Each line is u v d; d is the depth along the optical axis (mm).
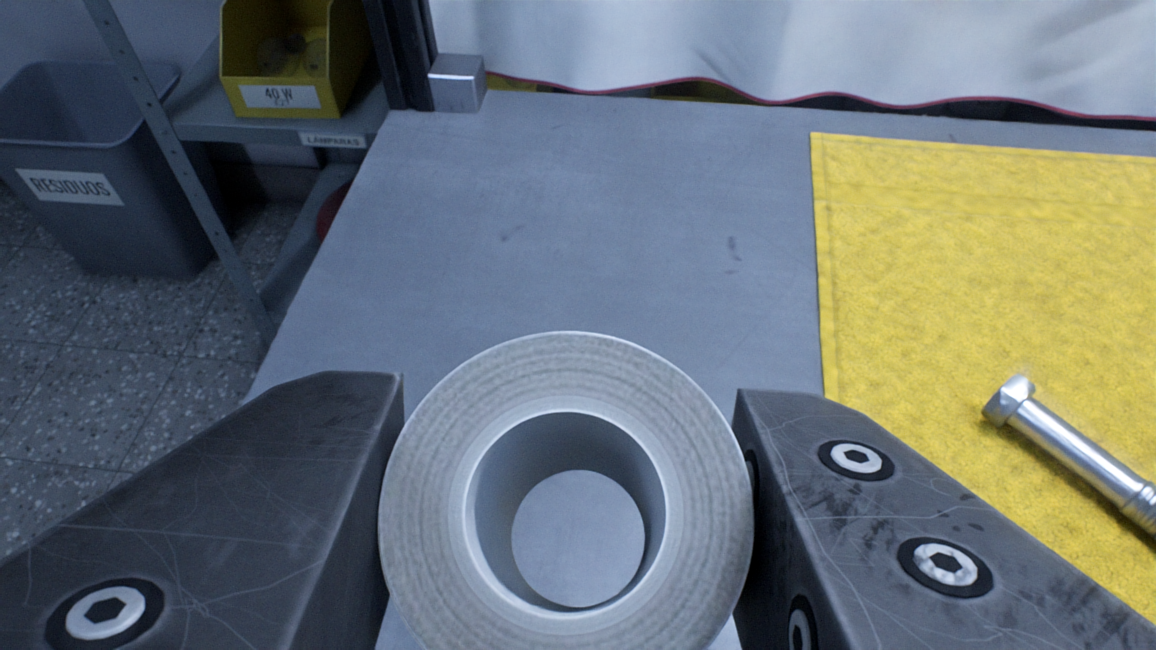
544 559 425
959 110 1022
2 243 1723
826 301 527
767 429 94
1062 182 593
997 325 509
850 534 76
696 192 606
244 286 1353
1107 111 639
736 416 103
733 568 86
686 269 556
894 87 649
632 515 440
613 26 646
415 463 91
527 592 116
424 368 510
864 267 546
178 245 1554
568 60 674
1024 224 566
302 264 1474
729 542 87
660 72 687
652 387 93
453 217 599
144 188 1426
